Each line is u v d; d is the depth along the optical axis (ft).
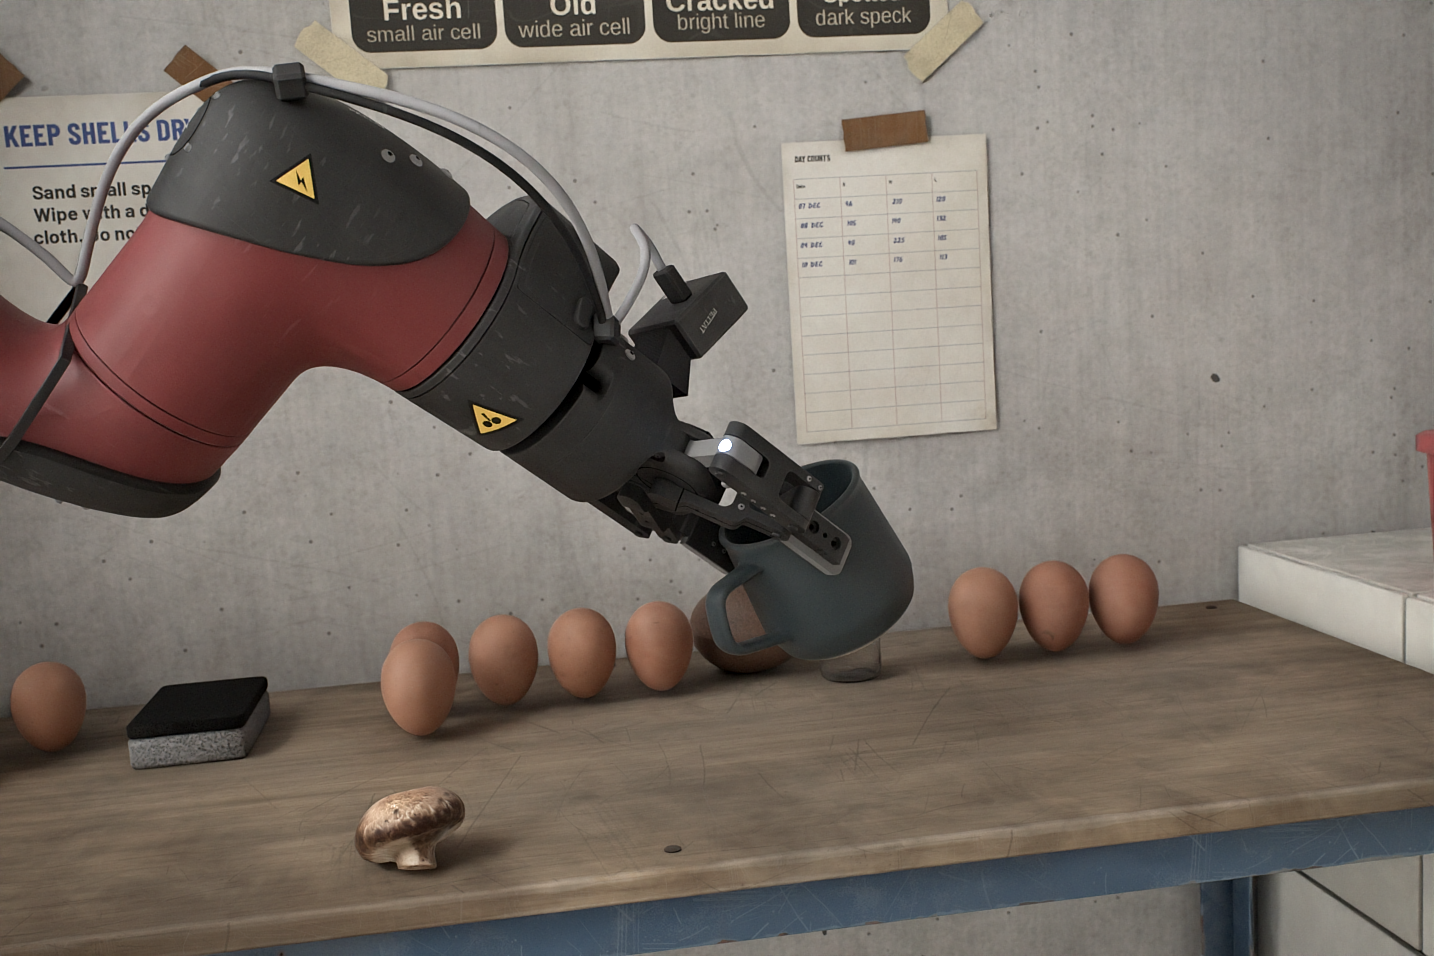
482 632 2.838
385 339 1.888
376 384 3.163
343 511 3.185
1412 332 3.528
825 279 3.281
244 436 1.966
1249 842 2.194
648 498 2.275
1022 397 3.395
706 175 3.219
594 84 3.158
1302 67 3.403
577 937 2.048
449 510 3.221
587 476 2.090
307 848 2.188
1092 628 3.279
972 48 3.277
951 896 2.129
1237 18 3.365
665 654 2.859
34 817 2.412
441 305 1.883
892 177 3.276
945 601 3.426
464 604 3.251
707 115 3.204
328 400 3.152
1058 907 3.566
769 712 2.764
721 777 2.399
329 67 3.062
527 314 1.956
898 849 2.068
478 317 1.912
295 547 3.178
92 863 2.181
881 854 2.064
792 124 3.235
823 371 3.305
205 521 3.142
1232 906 3.555
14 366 1.830
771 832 2.135
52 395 1.825
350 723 2.869
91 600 3.125
